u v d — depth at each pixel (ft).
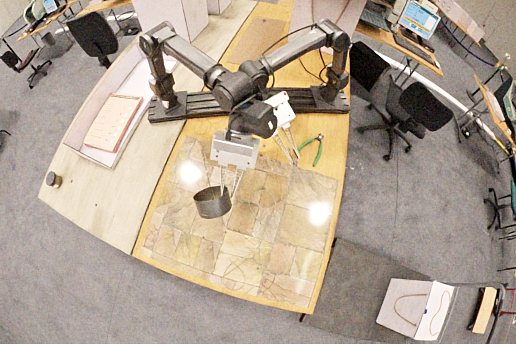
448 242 4.498
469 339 3.049
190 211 2.415
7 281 3.878
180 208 2.425
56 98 6.342
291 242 2.304
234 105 1.446
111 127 2.673
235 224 2.370
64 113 6.023
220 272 2.201
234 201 2.453
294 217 2.393
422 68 7.044
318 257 2.244
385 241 4.635
